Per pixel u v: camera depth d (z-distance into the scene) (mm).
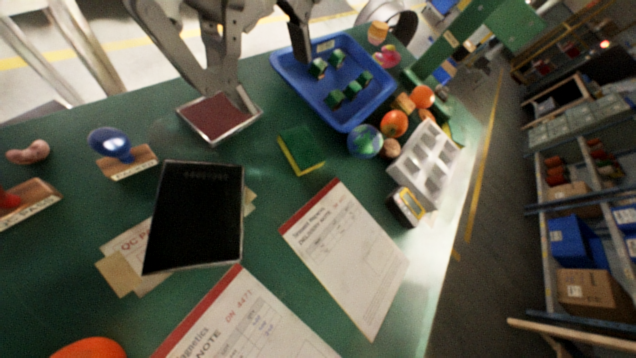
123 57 1057
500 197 2097
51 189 188
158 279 205
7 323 159
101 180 219
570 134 2517
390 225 361
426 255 367
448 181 442
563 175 2251
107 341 155
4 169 193
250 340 214
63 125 226
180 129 277
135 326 186
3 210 170
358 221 334
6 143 201
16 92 814
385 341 273
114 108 254
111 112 251
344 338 254
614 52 3024
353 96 448
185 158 264
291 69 422
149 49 1138
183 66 119
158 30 101
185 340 194
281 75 365
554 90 3621
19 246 177
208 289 219
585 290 1425
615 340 1005
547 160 2599
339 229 313
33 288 171
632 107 2257
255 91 360
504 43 470
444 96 609
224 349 203
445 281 1329
